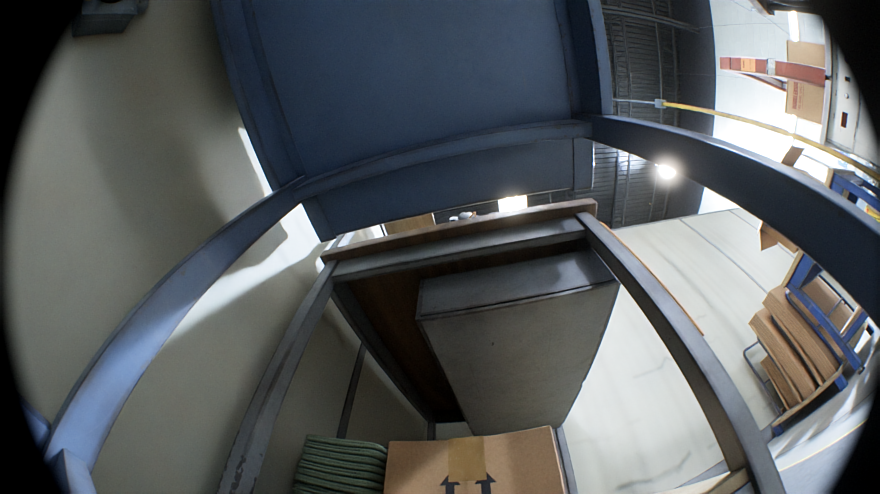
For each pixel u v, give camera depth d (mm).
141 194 189
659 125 202
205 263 210
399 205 491
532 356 559
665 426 841
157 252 220
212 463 209
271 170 368
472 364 573
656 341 1265
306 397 500
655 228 2222
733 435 113
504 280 513
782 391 457
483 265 647
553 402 753
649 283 321
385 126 398
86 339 87
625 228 2358
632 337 1361
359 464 304
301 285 590
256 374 379
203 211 316
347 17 274
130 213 171
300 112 369
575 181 454
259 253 458
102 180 118
